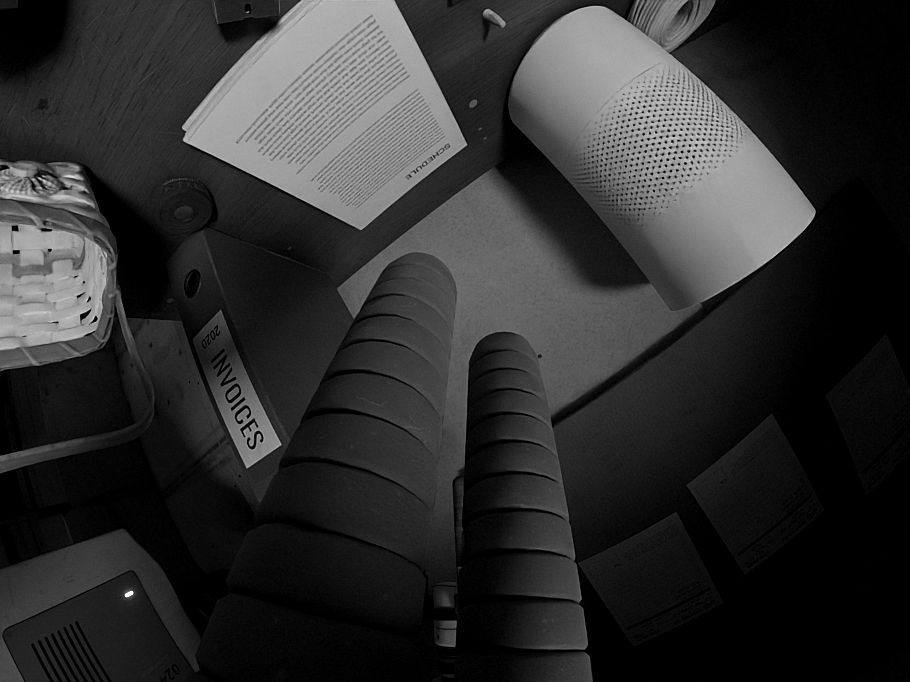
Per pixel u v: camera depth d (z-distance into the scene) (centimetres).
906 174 40.0
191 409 85.1
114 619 22.6
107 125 16.9
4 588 14.0
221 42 18.0
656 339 55.9
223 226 34.5
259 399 27.4
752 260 27.3
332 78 25.0
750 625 41.9
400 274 5.7
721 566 45.8
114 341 101.7
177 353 88.2
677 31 38.6
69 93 13.1
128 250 27.2
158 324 92.2
